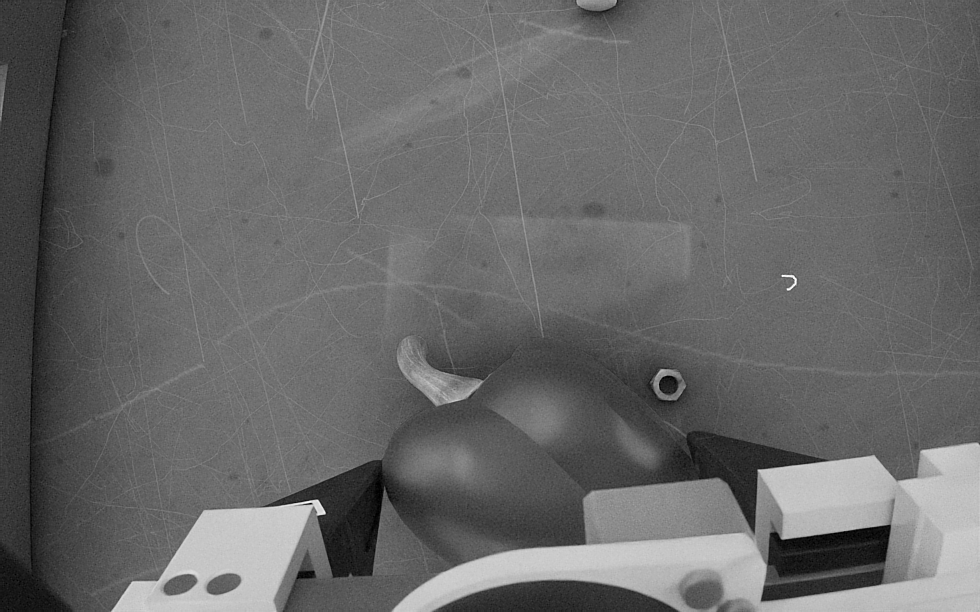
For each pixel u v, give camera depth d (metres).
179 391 0.256
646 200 0.239
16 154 0.248
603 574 0.093
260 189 0.255
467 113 0.247
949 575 0.098
